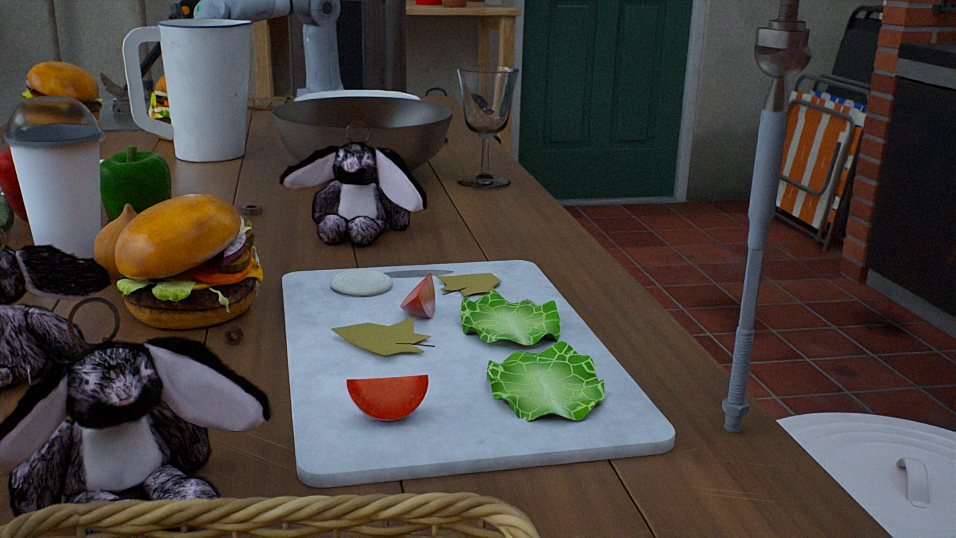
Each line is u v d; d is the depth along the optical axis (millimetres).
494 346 769
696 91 3954
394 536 427
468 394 687
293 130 1255
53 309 856
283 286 889
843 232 3716
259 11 2092
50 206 922
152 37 1351
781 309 2918
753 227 613
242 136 1435
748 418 685
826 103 3560
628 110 3971
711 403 706
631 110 3974
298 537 420
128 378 526
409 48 3661
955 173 2669
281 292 904
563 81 3876
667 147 4055
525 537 395
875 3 3950
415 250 1034
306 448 610
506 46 3242
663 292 3036
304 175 1070
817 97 3623
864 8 3611
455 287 891
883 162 2993
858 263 3144
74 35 3426
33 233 945
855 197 3146
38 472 534
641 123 4002
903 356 2604
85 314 842
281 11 2131
